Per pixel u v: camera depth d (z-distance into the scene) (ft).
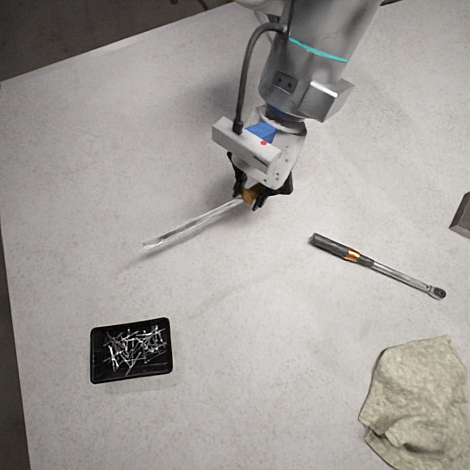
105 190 2.172
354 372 1.717
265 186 1.459
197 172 2.162
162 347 1.826
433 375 1.608
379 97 2.239
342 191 2.042
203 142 2.232
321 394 1.696
